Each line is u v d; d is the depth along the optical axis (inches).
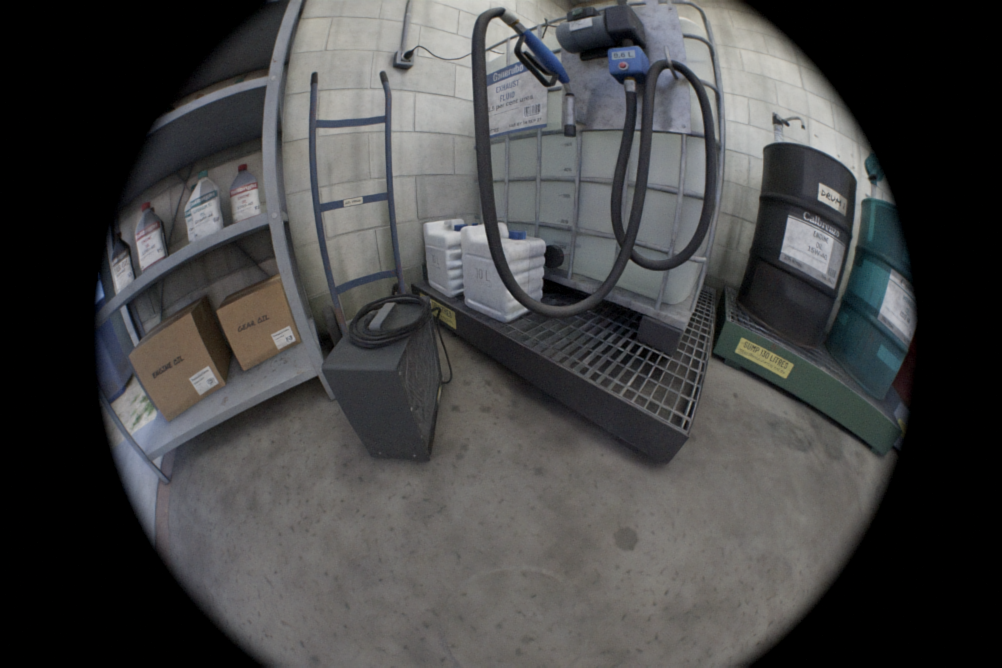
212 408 15.06
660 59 11.16
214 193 11.96
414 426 18.09
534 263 30.74
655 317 25.88
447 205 46.02
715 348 33.81
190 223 11.97
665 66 10.42
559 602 10.40
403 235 42.41
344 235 34.60
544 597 10.85
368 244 38.32
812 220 15.50
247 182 16.70
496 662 6.30
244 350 21.15
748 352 29.01
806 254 18.54
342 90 21.18
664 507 15.88
